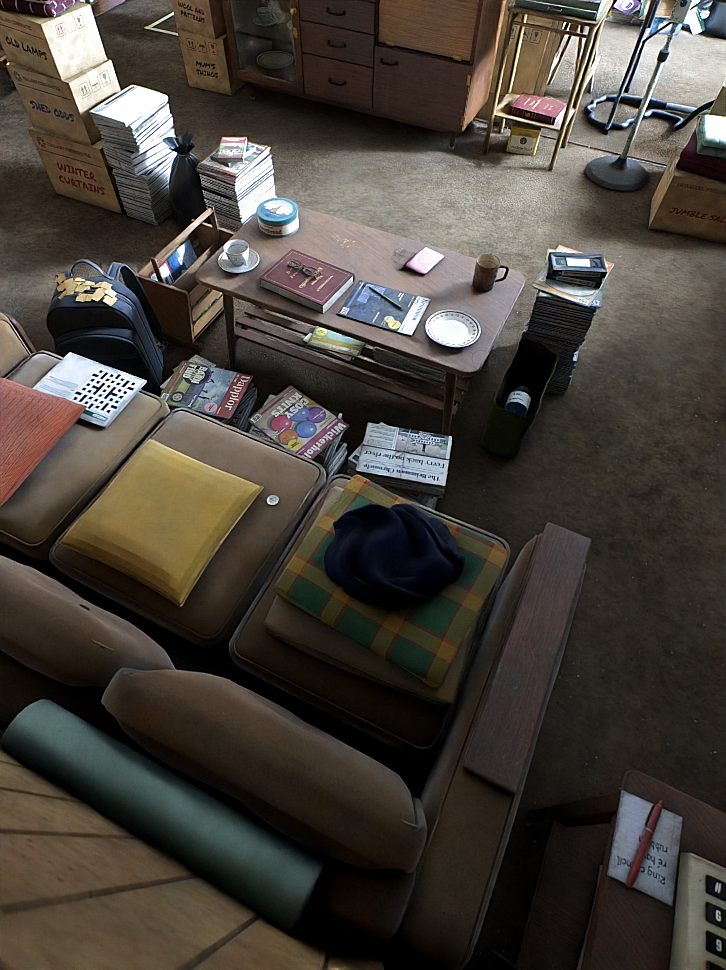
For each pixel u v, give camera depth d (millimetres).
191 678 907
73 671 869
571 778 1527
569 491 2024
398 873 802
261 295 1903
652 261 2744
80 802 803
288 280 1891
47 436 1530
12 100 3579
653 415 2218
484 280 1883
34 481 1524
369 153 3266
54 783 820
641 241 2830
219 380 2028
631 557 1884
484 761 1023
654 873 828
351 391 2274
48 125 2709
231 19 3220
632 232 2870
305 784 777
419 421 2192
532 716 1065
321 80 3256
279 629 1218
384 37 2963
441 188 3074
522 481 2045
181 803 786
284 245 2053
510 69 3268
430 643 1121
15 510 1484
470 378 2078
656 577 1846
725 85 2621
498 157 3253
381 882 794
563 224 2903
